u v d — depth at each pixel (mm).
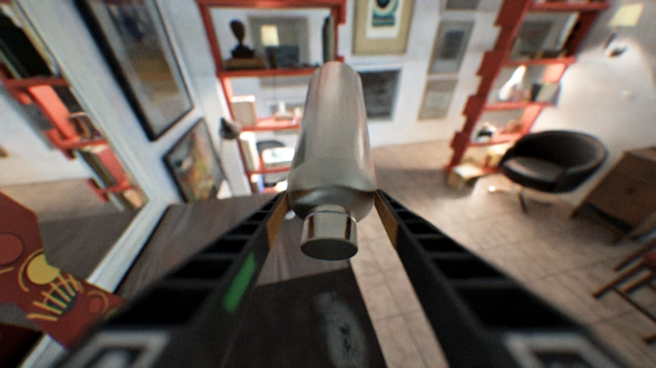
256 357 515
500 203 2428
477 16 2914
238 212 953
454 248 92
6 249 330
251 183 2222
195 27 1340
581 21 2111
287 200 167
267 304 619
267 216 122
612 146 2045
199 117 1566
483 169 2903
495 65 2094
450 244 95
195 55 1421
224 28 2410
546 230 2079
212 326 62
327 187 153
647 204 1696
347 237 141
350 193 155
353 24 2656
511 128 2768
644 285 1482
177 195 1125
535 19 3108
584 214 2096
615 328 1373
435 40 2975
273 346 533
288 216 877
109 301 492
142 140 908
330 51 1633
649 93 1801
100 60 745
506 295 69
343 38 2720
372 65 2966
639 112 1864
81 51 676
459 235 2038
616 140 2015
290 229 863
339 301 624
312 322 578
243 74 1577
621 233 1884
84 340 53
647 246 1533
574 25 2067
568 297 1540
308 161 163
